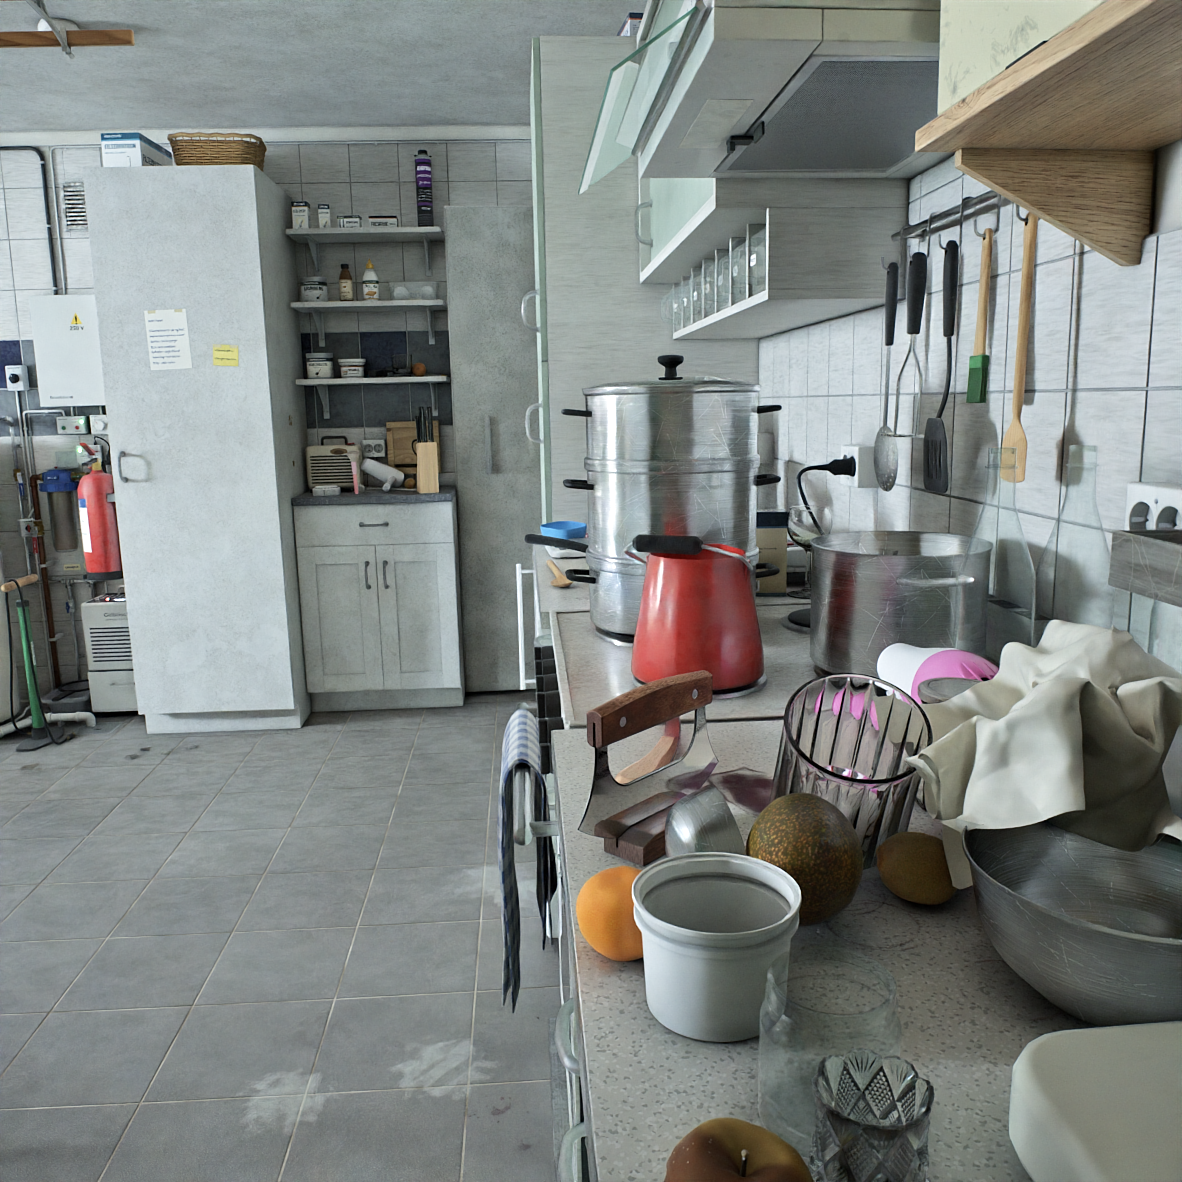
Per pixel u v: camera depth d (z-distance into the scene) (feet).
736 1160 1.275
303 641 12.985
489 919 7.896
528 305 13.139
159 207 11.268
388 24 9.506
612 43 7.928
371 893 8.349
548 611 5.389
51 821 9.924
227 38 9.737
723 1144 1.282
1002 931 1.764
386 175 13.191
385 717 13.101
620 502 4.514
